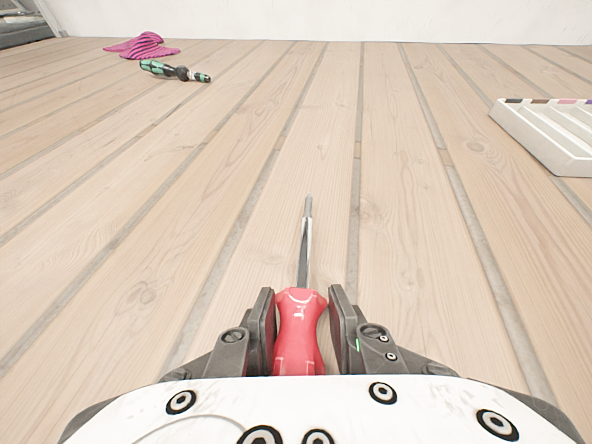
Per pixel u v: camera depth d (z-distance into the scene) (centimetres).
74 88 43.4
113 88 42.8
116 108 36.4
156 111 35.3
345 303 10.1
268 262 16.7
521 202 20.1
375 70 45.8
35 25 104.6
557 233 17.8
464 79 41.1
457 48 55.5
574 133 26.6
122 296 15.3
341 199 21.0
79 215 20.5
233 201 21.2
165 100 38.1
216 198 21.5
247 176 23.7
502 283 15.2
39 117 34.9
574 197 20.4
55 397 11.7
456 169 23.5
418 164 24.3
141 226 19.4
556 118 28.7
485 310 14.0
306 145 27.4
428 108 33.4
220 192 22.1
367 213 19.7
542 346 12.7
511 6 52.6
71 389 11.9
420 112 32.6
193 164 25.4
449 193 21.1
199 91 40.5
